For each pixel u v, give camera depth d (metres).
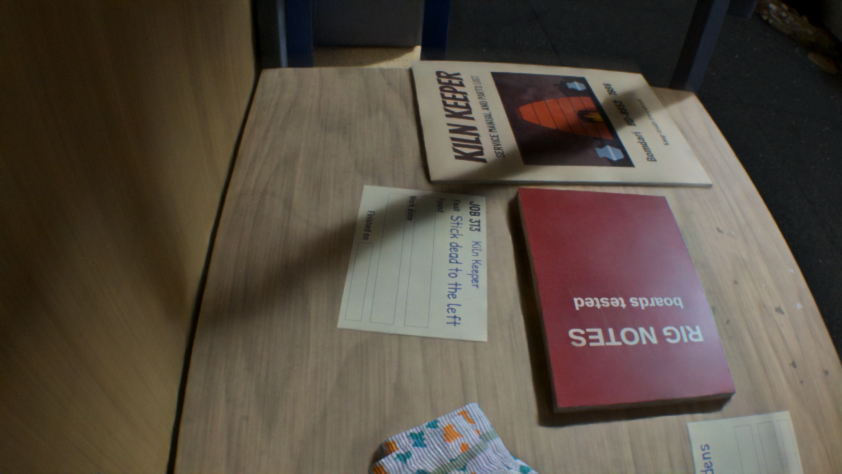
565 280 0.425
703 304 0.413
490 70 0.637
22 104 0.168
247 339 0.385
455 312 0.410
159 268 0.331
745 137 1.136
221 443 0.330
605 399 0.356
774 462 0.323
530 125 0.566
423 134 0.550
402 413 0.355
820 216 0.970
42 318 0.188
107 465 0.233
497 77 0.627
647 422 0.353
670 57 1.364
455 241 0.457
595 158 0.537
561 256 0.441
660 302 0.413
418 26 0.984
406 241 0.454
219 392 0.355
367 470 0.327
